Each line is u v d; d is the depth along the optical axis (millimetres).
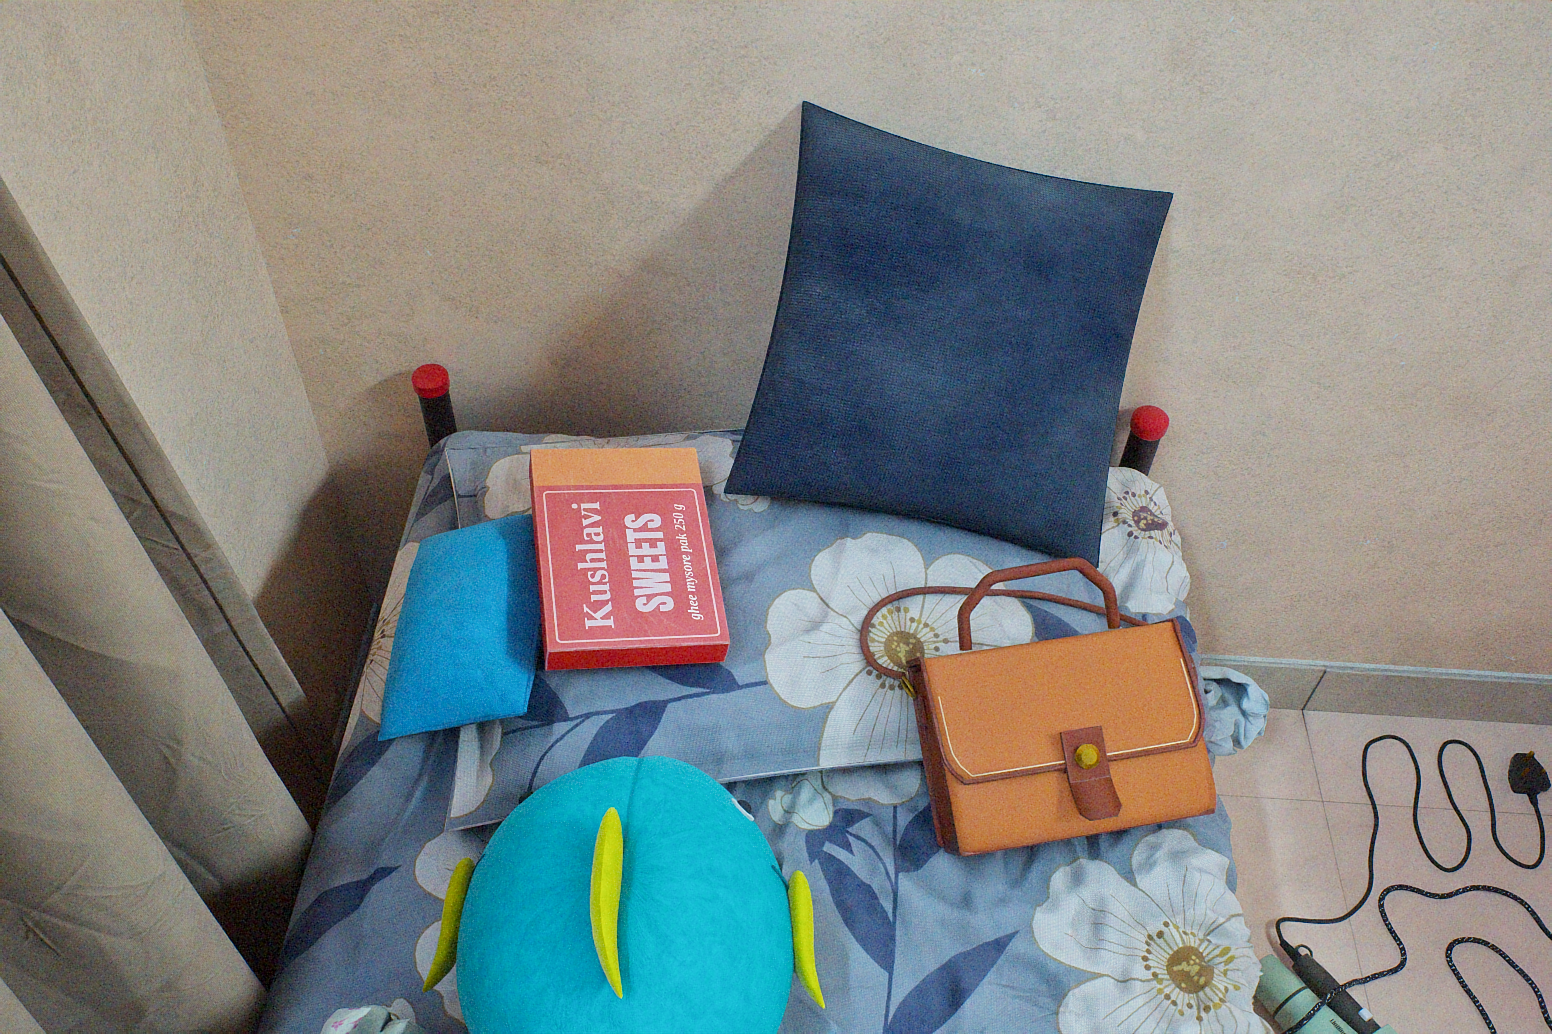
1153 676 1128
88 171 1050
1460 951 1679
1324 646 1797
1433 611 1729
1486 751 1861
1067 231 1214
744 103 1232
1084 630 1238
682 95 1229
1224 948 1094
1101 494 1254
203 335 1269
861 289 1188
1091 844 1161
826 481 1212
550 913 895
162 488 954
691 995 880
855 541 1237
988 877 1129
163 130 1167
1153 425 1446
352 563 1743
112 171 1086
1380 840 1772
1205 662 1823
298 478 1535
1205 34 1158
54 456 723
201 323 1264
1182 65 1181
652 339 1453
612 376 1497
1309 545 1647
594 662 1120
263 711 1257
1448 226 1291
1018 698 1112
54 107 998
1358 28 1146
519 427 1566
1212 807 1119
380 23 1192
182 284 1220
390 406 1552
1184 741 1114
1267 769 1834
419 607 1175
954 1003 1070
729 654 1171
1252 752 1850
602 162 1288
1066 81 1198
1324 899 1717
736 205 1317
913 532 1257
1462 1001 1639
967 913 1110
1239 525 1626
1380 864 1750
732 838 952
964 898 1125
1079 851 1147
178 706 924
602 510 1189
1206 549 1663
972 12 1154
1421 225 1291
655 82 1221
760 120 1244
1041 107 1219
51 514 746
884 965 1087
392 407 1553
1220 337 1409
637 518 1190
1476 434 1493
